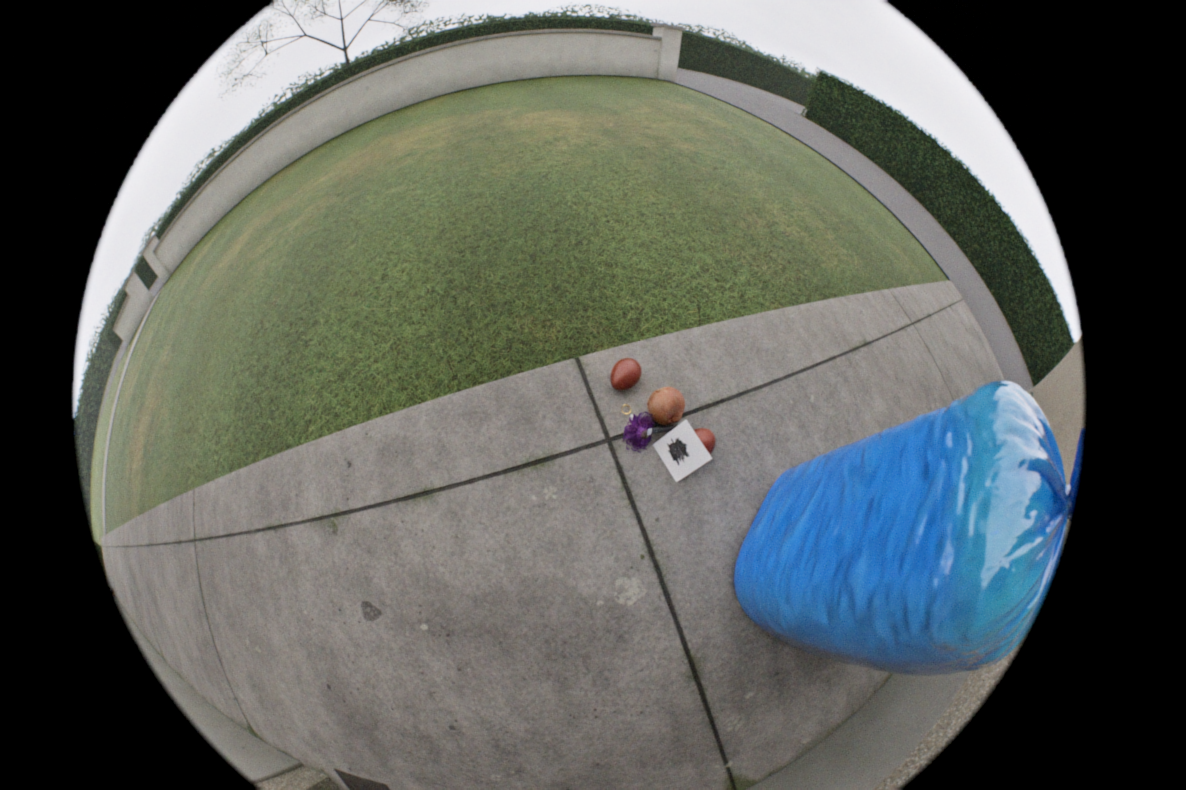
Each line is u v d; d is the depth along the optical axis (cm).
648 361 68.5
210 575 36.7
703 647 42.9
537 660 42.6
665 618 46.0
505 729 35.0
